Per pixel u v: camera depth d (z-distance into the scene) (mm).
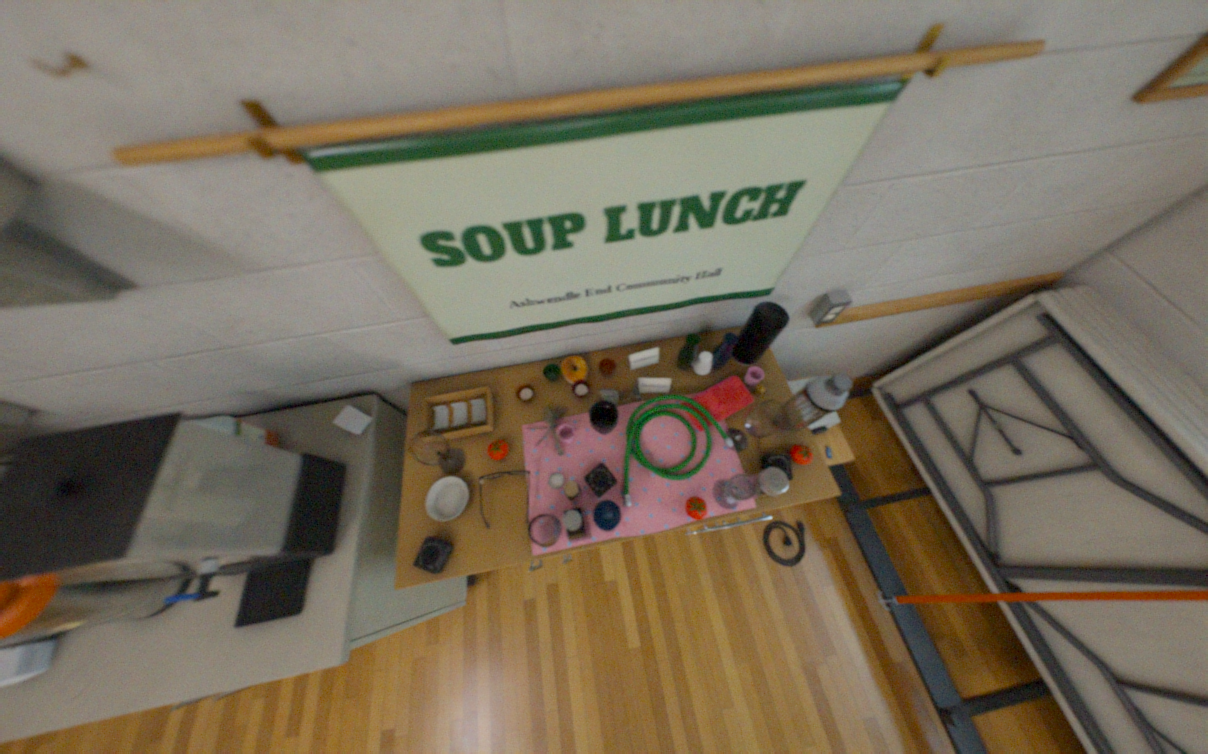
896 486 1786
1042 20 526
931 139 674
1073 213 974
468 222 603
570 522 729
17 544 502
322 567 860
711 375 1087
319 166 485
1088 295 1166
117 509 522
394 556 1048
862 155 676
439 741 1371
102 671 772
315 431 1023
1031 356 1241
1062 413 1169
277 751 1365
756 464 959
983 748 1213
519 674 1462
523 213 606
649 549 1671
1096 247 1168
